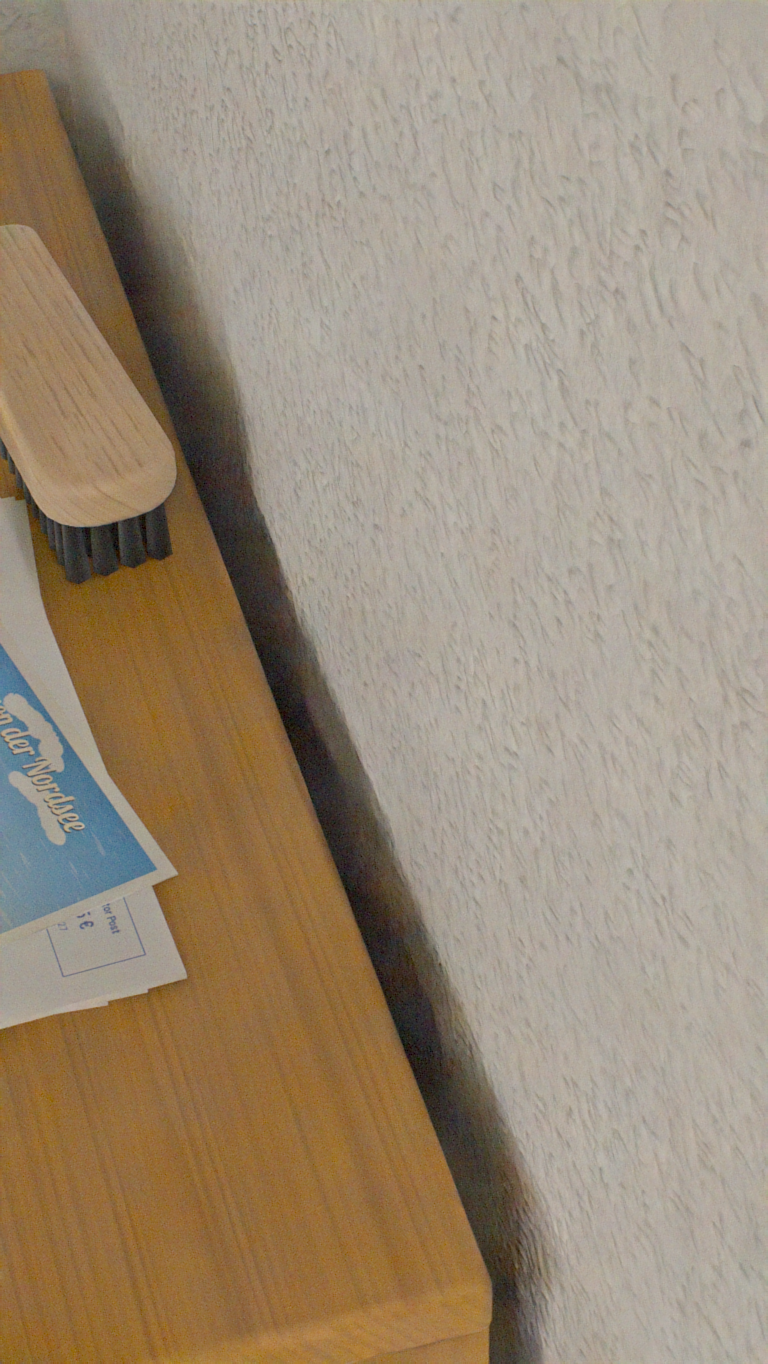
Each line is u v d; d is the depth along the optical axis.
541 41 0.368
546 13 0.363
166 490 0.720
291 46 0.563
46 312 0.780
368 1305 0.531
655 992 0.420
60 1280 0.538
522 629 0.461
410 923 0.652
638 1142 0.453
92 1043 0.592
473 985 0.582
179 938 0.619
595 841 0.440
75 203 0.909
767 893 0.348
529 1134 0.553
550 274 0.392
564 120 0.366
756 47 0.284
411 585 0.556
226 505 0.846
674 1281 0.447
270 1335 0.526
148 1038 0.593
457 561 0.504
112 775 0.666
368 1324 0.530
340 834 0.743
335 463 0.620
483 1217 0.635
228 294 0.741
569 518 0.412
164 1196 0.556
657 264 0.338
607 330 0.368
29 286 0.793
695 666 0.360
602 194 0.356
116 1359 0.522
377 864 0.685
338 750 0.712
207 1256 0.543
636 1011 0.435
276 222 0.632
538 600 0.444
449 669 0.534
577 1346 0.548
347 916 0.623
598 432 0.384
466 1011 0.598
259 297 0.684
